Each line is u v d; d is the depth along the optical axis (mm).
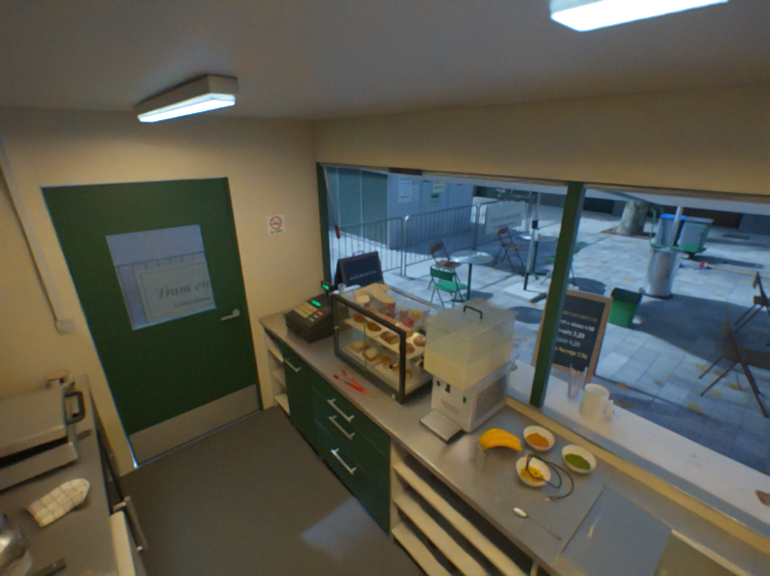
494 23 541
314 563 2112
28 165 1913
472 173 1883
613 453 1641
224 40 634
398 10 489
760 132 1082
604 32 583
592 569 1239
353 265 4562
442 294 5892
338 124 2627
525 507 1460
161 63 820
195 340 2755
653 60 777
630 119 1313
